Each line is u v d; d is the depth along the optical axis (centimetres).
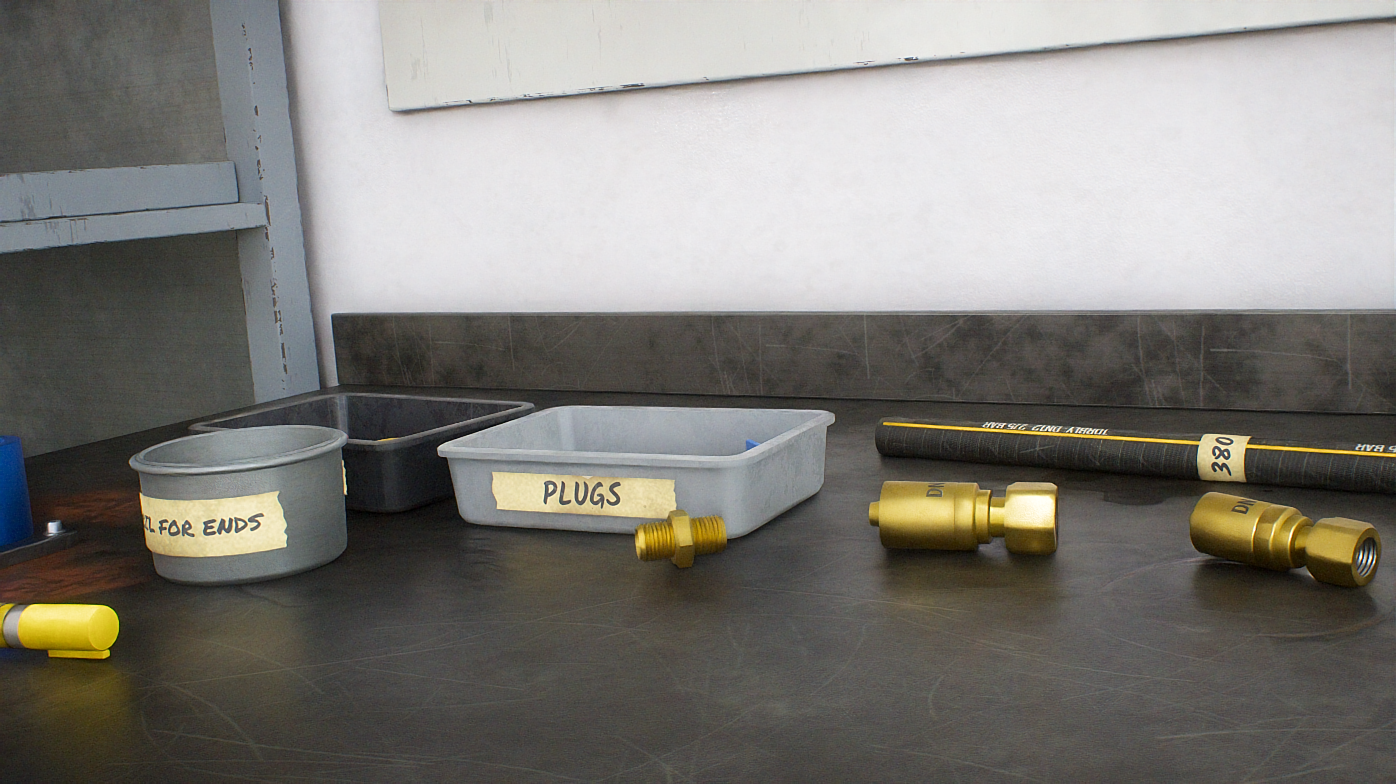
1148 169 92.3
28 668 56.8
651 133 109.9
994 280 98.5
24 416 148.6
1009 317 96.1
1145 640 51.6
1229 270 90.9
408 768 44.9
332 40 124.0
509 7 112.5
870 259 102.8
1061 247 95.9
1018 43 93.4
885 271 102.3
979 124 97.2
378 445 76.2
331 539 68.8
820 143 103.2
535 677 52.0
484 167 118.2
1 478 73.4
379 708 50.1
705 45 104.6
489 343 118.1
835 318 102.4
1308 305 88.9
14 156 142.6
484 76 114.7
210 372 133.9
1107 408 93.7
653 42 106.7
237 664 55.6
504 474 72.4
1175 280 92.6
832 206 103.5
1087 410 93.5
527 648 55.2
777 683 49.9
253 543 65.9
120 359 139.8
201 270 132.2
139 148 133.6
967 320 97.6
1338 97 86.2
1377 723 43.4
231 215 120.0
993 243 98.1
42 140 140.1
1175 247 92.3
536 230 116.7
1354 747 41.9
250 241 124.3
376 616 60.4
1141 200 92.8
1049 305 96.9
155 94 131.4
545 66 111.7
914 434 82.1
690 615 57.8
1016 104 95.8
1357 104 85.8
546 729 47.2
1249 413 89.1
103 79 134.5
